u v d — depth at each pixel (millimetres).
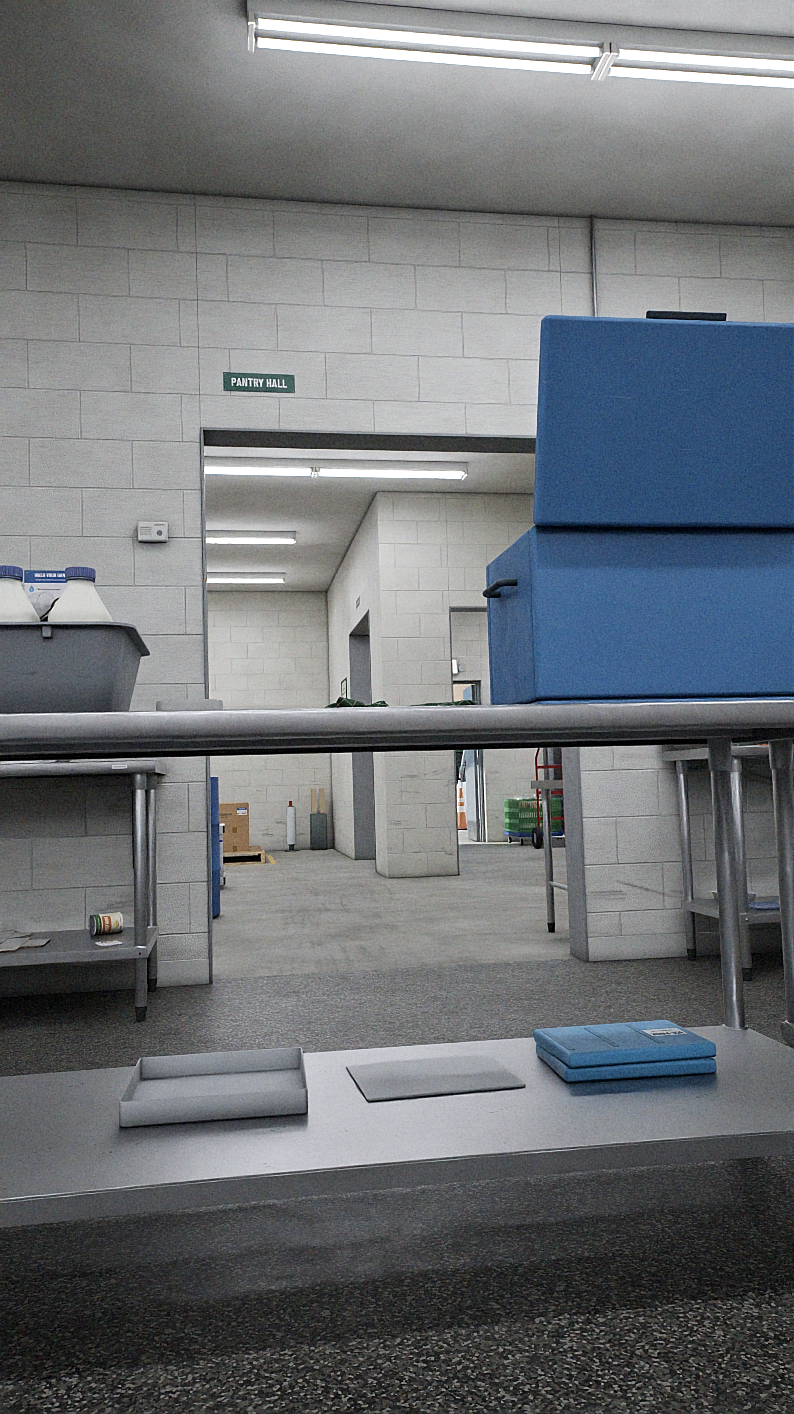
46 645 1494
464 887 7884
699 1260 1729
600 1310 1576
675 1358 1446
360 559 10248
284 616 13488
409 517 9100
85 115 3993
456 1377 1413
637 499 1813
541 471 1779
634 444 1794
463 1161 1512
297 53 3689
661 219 4833
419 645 9029
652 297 4815
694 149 4316
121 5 3457
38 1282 1726
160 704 1516
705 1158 1569
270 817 13269
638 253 4820
